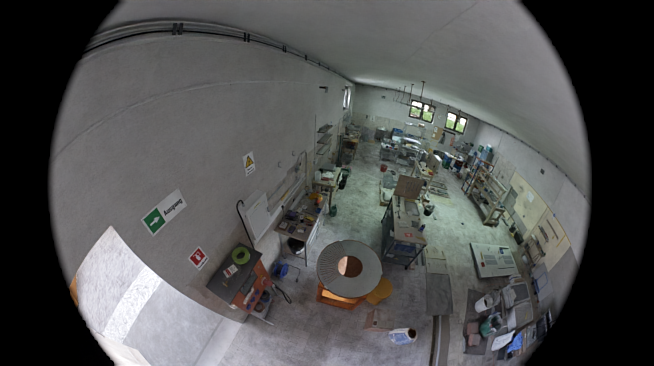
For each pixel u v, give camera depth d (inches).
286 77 62.81
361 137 353.56
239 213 53.45
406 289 84.05
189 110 26.89
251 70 41.66
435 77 66.15
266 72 49.07
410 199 114.73
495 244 99.06
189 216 33.47
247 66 39.20
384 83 193.14
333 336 61.48
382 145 252.16
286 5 18.99
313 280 92.98
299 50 62.10
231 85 36.73
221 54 28.05
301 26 32.17
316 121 118.49
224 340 48.97
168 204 26.42
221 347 44.34
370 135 346.42
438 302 69.97
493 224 120.22
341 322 69.01
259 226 63.39
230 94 37.81
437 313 63.18
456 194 183.34
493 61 14.61
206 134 34.48
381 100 298.08
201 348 38.45
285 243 109.96
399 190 117.59
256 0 14.85
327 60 86.92
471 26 8.88
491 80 25.94
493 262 77.65
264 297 72.43
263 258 80.45
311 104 100.35
